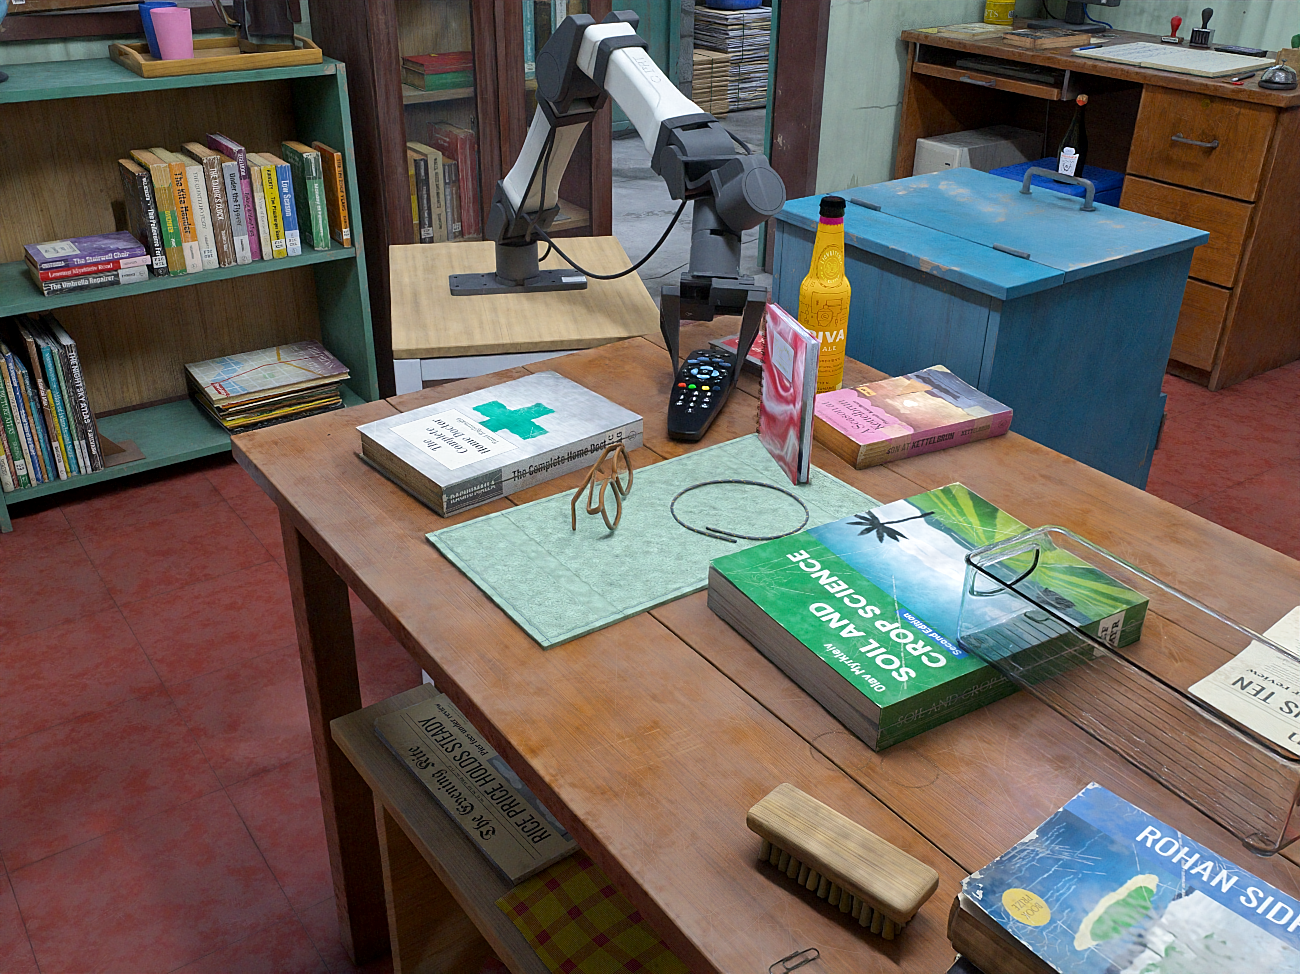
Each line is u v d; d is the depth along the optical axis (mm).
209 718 2038
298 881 1729
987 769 848
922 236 1486
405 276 1848
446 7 2948
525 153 1654
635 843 782
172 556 2482
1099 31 3753
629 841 783
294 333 3054
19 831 1810
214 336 2940
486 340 1625
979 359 1391
